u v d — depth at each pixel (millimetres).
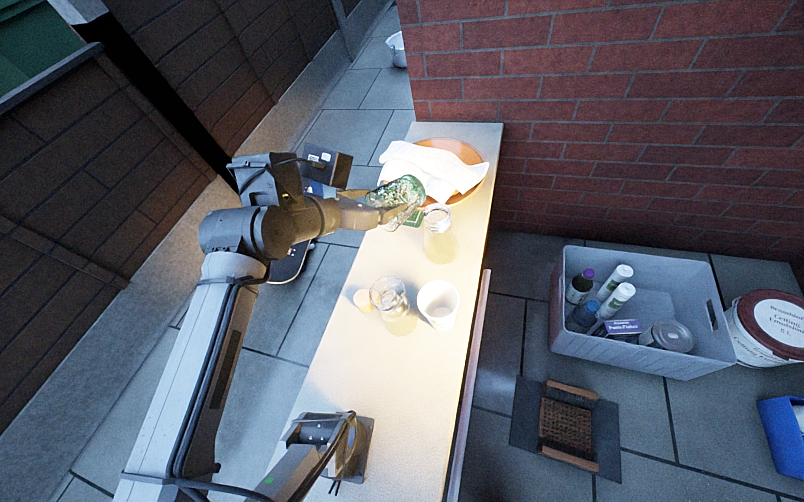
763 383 978
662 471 904
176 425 220
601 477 920
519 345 1171
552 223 1347
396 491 514
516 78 888
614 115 899
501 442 1012
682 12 678
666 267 1061
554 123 969
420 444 546
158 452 213
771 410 900
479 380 1128
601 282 1239
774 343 882
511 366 1135
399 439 556
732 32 683
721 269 1198
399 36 2566
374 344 663
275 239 317
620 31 735
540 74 862
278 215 325
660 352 882
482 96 960
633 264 1095
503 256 1399
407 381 609
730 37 690
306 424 459
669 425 960
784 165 884
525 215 1352
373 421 575
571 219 1295
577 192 1169
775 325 906
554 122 966
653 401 1002
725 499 850
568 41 780
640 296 1183
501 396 1086
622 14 708
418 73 956
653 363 957
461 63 896
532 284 1299
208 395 235
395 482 521
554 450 902
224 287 274
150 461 211
